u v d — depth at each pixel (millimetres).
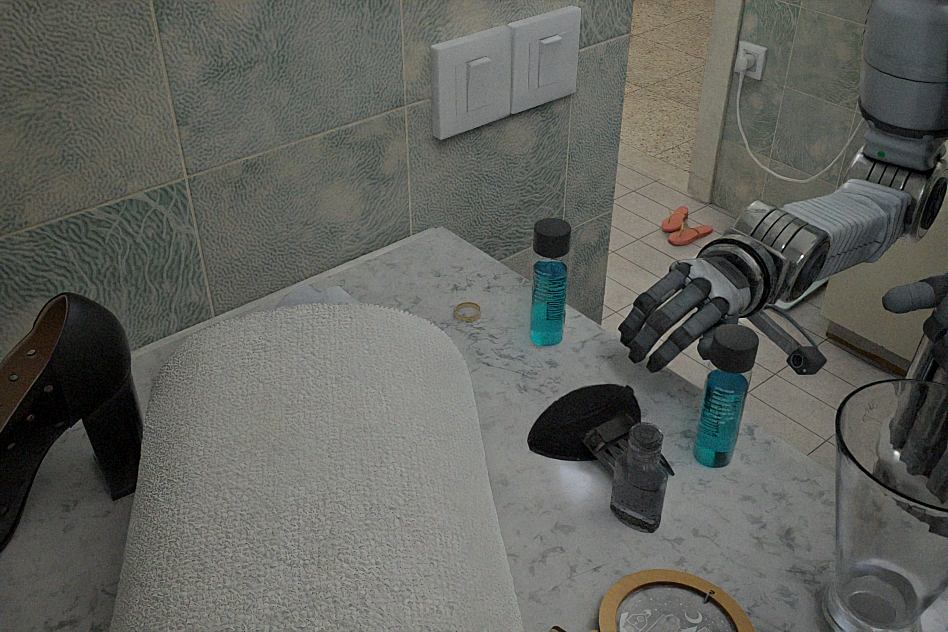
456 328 770
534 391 705
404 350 559
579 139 984
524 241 1002
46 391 548
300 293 781
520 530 596
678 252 2546
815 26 2296
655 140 3110
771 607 548
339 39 738
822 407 2034
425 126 837
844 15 2228
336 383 526
